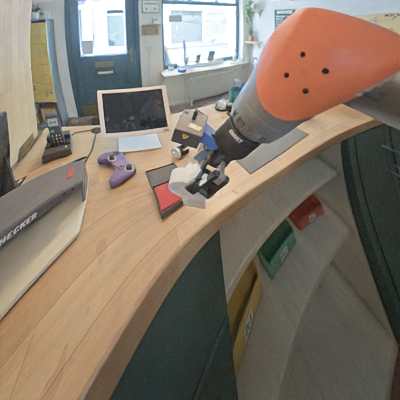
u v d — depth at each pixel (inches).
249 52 132.09
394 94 6.77
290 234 25.15
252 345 20.53
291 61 6.33
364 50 4.93
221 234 19.38
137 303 10.29
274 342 20.83
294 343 21.17
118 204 13.75
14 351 10.32
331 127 23.25
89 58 90.99
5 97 15.77
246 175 16.25
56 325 10.38
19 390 9.77
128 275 10.84
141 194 14.63
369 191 27.86
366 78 4.95
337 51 5.19
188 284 13.29
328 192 29.37
